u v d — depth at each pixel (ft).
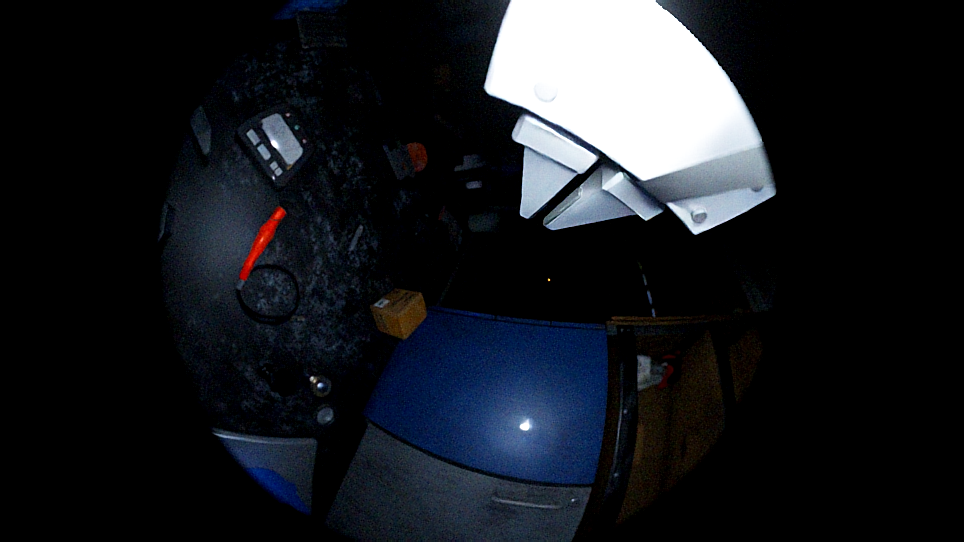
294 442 0.550
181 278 0.226
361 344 1.308
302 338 0.866
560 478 0.624
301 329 0.868
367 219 1.369
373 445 0.959
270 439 0.424
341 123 1.006
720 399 0.420
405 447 0.955
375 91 1.192
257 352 0.577
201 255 0.340
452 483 0.725
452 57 2.234
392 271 1.658
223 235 0.453
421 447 0.954
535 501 0.534
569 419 0.928
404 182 1.725
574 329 1.433
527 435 0.923
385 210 1.539
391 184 1.572
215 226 0.406
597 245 16.346
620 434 0.704
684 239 6.406
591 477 0.556
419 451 0.929
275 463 0.344
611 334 1.285
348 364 1.168
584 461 0.665
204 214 0.340
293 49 0.448
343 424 0.994
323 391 0.749
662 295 8.864
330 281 1.091
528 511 0.483
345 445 0.938
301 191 0.856
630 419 0.752
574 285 13.762
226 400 0.300
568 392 1.076
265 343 0.636
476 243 8.865
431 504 0.592
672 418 0.907
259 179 0.600
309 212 0.926
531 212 0.314
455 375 1.376
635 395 0.858
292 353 0.783
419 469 0.817
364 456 0.876
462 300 7.677
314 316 0.965
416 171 1.738
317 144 0.886
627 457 0.556
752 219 1.279
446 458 0.880
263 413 0.480
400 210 1.712
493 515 0.499
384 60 1.155
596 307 11.941
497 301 13.188
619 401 0.881
